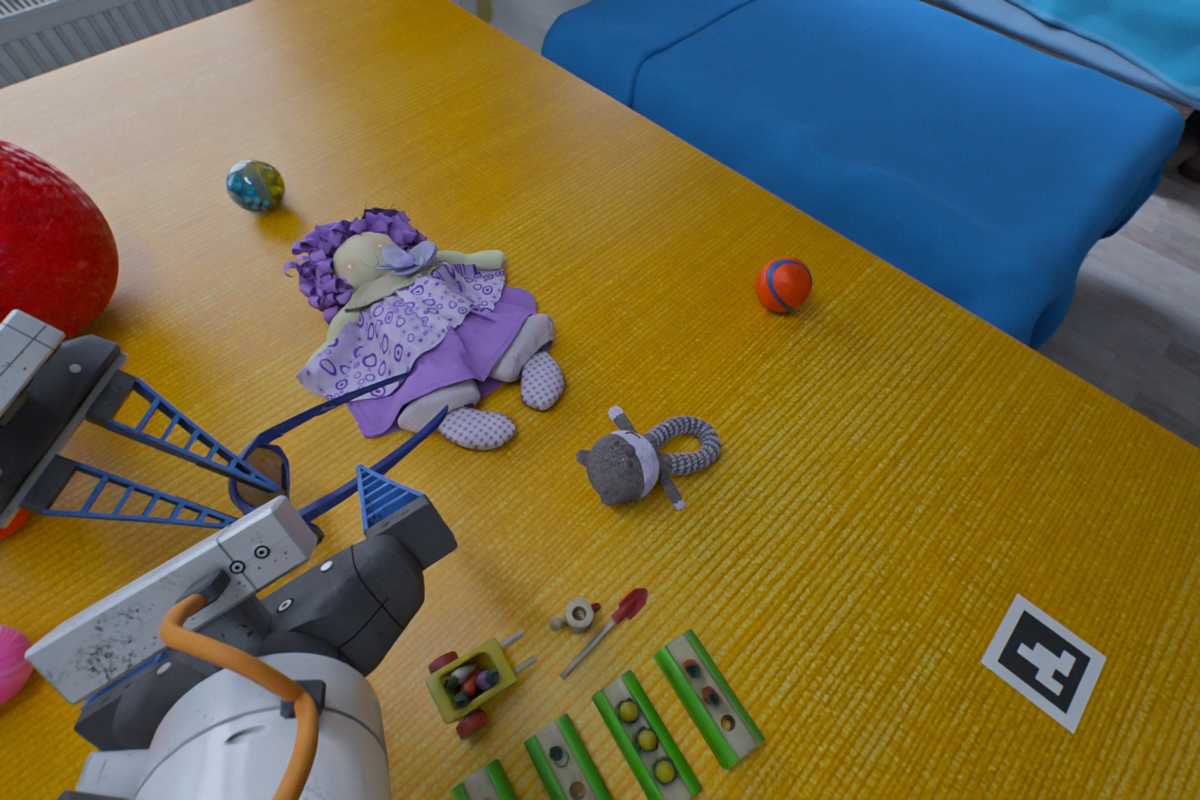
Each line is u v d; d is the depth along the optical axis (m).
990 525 0.580
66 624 0.206
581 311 0.703
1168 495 0.604
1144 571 0.561
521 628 0.514
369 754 0.187
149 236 0.742
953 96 1.461
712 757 0.469
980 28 1.617
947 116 1.415
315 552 0.542
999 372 0.678
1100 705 0.499
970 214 1.229
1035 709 0.495
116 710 0.244
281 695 0.175
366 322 0.641
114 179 0.795
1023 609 0.538
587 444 0.611
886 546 0.565
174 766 0.166
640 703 0.469
